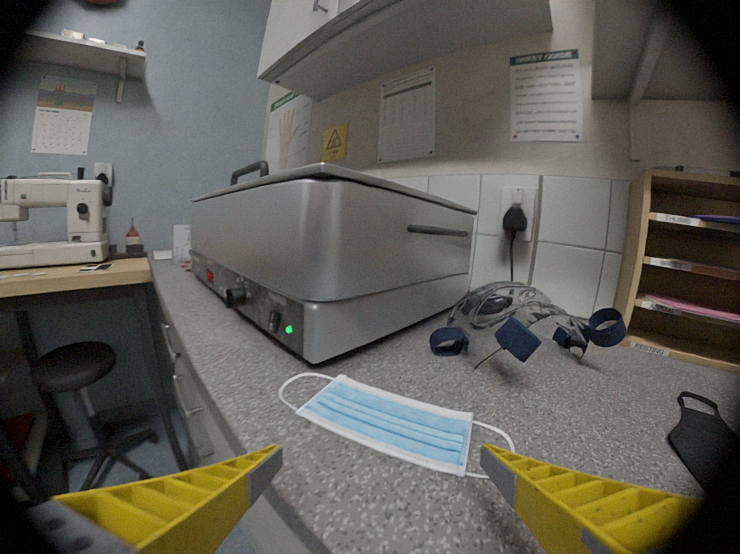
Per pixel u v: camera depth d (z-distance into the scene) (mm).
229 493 66
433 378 254
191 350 261
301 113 1085
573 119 423
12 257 438
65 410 760
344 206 230
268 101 1309
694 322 287
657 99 291
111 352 739
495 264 595
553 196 483
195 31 906
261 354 277
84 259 608
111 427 878
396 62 676
